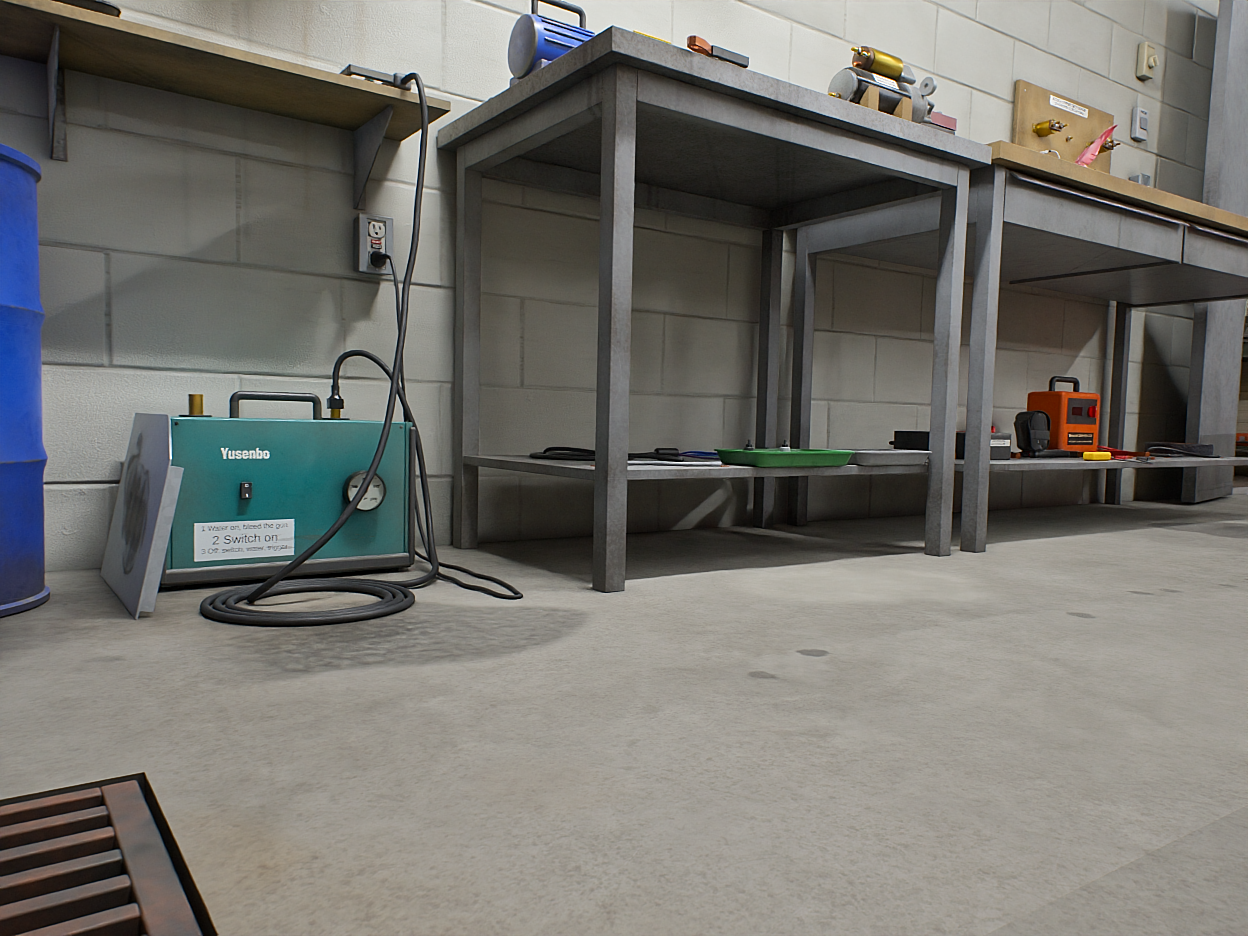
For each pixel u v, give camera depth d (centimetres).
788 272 253.7
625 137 144.8
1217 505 358.7
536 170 198.9
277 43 173.2
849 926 52.1
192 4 164.7
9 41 144.0
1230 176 360.1
